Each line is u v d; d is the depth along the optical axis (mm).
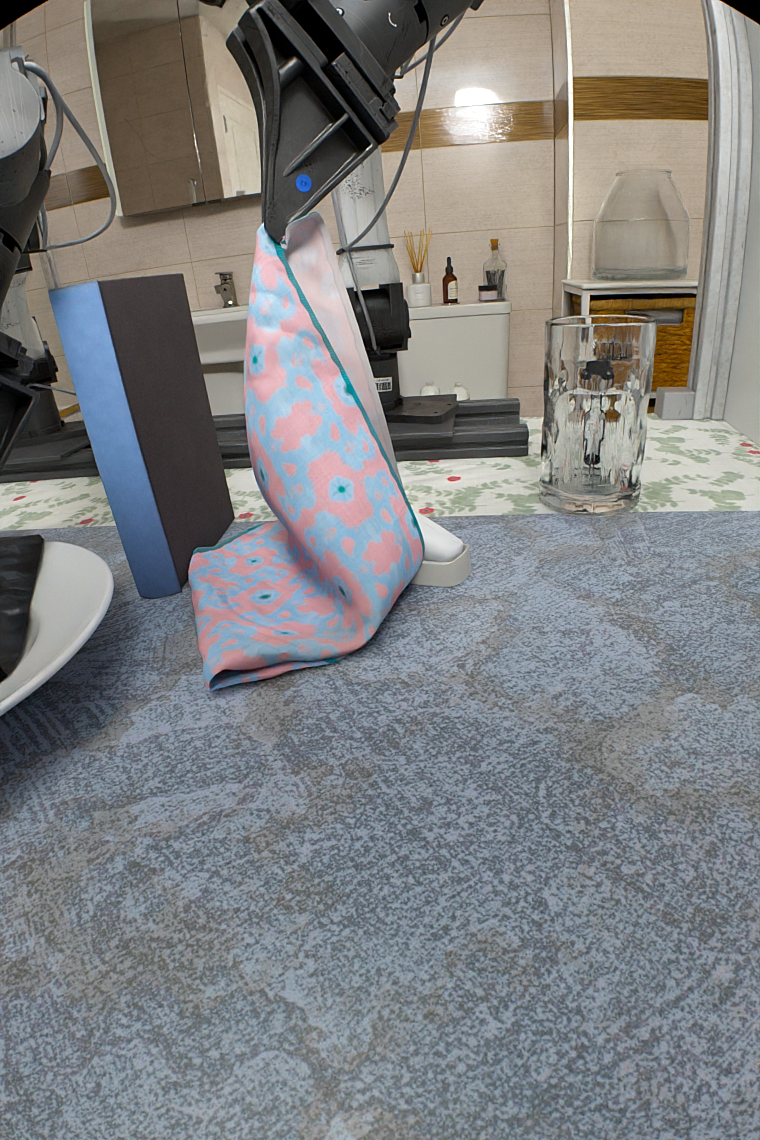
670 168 1386
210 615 371
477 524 496
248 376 353
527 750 270
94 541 538
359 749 279
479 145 1631
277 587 421
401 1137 144
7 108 227
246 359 353
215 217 1812
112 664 359
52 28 1514
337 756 277
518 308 1858
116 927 207
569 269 1549
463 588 404
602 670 315
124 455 375
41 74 262
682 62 1246
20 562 398
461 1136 143
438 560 407
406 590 408
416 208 1742
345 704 309
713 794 236
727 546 425
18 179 257
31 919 210
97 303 330
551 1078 154
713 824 224
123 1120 149
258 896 216
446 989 181
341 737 288
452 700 304
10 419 326
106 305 340
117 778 275
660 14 1188
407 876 219
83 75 1605
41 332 2063
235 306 1874
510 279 1817
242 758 281
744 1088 141
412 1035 169
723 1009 163
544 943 191
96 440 369
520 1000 175
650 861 213
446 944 194
